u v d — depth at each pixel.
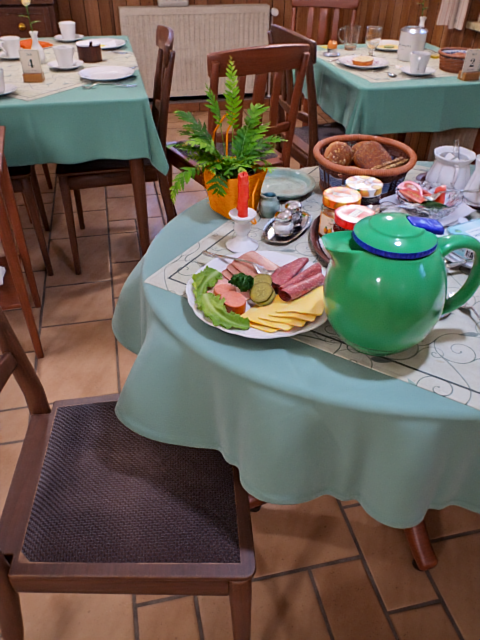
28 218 2.761
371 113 2.051
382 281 0.691
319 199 1.223
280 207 1.188
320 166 1.224
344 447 0.765
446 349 0.808
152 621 1.207
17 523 0.895
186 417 0.876
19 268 1.678
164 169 1.995
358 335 0.742
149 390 0.867
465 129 2.535
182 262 0.998
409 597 1.256
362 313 0.716
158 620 1.209
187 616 1.217
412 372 0.767
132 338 1.073
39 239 2.220
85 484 0.937
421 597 1.257
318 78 2.390
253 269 0.944
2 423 1.665
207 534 0.870
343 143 1.245
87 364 1.884
